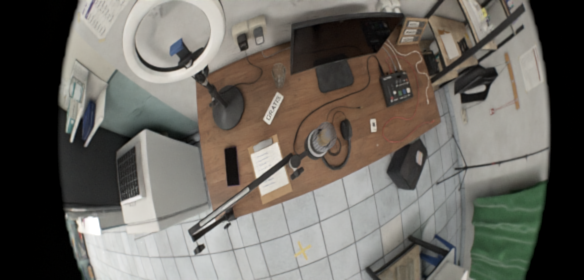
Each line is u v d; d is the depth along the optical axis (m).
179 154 1.109
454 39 0.947
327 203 1.582
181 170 1.095
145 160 0.685
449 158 1.782
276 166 0.473
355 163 0.884
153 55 0.512
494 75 0.839
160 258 1.292
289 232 1.519
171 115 1.030
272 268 1.457
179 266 1.326
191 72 0.461
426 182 1.701
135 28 0.196
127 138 0.828
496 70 0.827
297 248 1.505
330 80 0.912
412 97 0.940
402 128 0.936
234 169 0.818
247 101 0.874
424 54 1.264
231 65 0.891
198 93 0.855
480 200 1.125
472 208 1.457
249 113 0.868
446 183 1.732
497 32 0.329
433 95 0.999
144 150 0.691
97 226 0.434
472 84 1.255
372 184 1.640
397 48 1.008
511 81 0.584
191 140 1.531
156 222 0.654
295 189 0.843
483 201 1.066
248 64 0.899
